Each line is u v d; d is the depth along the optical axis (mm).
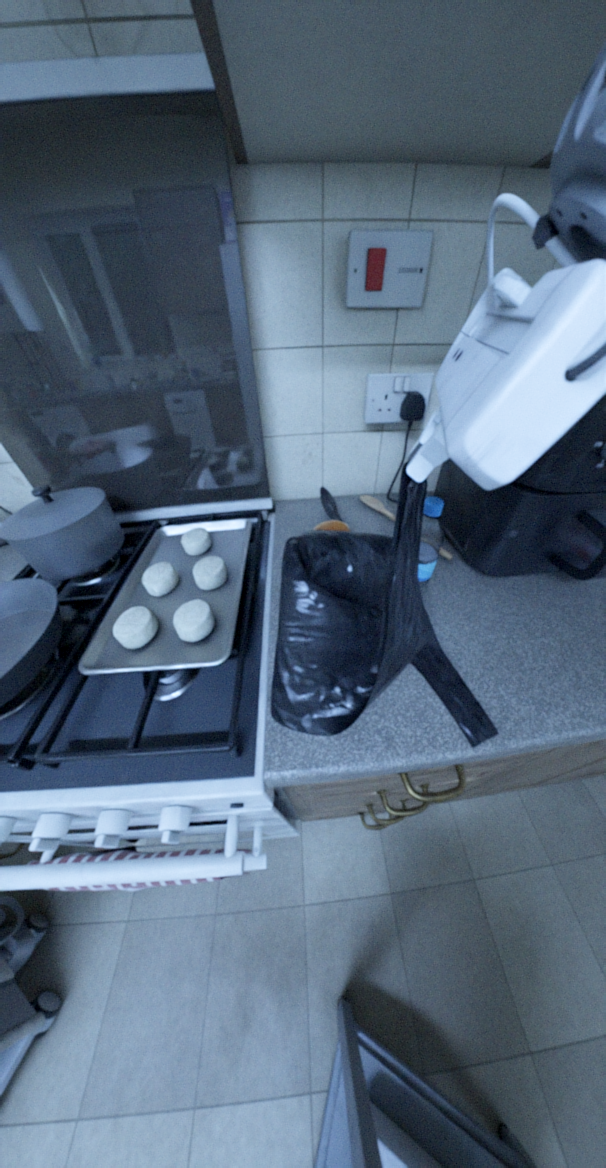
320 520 622
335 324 467
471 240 404
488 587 454
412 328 477
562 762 532
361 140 305
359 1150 303
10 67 252
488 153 329
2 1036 511
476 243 407
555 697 316
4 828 292
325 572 329
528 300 118
